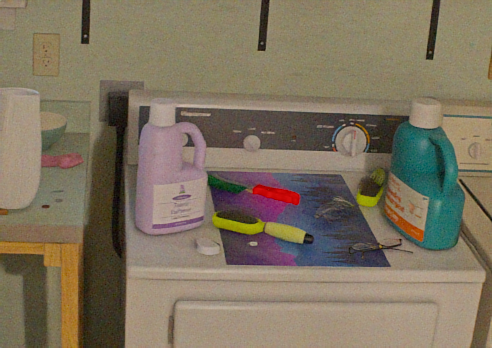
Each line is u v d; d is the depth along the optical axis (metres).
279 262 2.056
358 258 2.098
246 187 2.393
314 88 2.746
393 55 2.737
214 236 2.152
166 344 2.071
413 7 2.695
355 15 2.686
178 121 2.506
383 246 2.165
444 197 2.124
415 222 2.163
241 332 2.045
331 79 2.742
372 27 2.703
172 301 2.037
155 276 2.000
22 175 2.146
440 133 2.187
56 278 2.861
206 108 2.510
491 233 2.270
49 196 2.284
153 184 2.087
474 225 2.307
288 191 2.369
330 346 2.080
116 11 2.612
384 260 2.098
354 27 2.697
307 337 2.066
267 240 2.151
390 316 2.071
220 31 2.662
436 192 2.131
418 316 2.079
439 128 2.201
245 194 2.380
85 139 2.656
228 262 2.039
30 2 2.578
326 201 2.377
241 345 2.056
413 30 2.718
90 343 2.946
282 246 2.128
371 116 2.564
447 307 2.114
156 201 2.100
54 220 2.165
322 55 2.715
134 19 2.625
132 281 2.011
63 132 2.551
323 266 2.054
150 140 2.062
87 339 2.941
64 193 2.307
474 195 2.482
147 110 2.493
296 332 2.059
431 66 2.760
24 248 2.216
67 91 2.673
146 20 2.630
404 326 2.084
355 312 2.058
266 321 2.042
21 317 2.893
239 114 2.522
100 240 2.834
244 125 2.528
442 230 2.142
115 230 2.777
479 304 2.212
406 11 2.697
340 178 2.524
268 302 2.045
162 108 2.051
